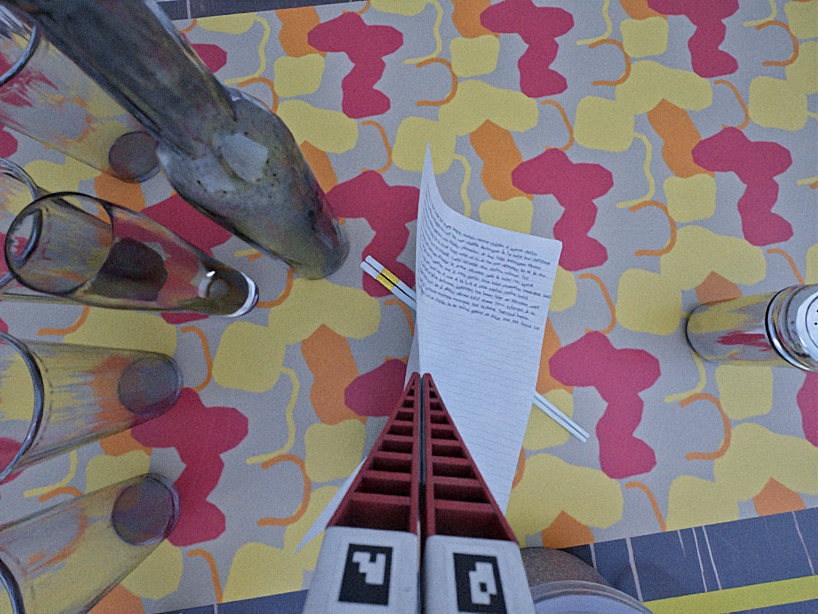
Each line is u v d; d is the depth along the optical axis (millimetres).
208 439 273
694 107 326
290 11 338
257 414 276
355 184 310
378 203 307
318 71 328
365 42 334
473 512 102
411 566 85
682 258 302
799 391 284
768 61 335
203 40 332
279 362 283
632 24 341
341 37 334
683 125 323
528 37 337
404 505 102
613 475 272
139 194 306
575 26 339
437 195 263
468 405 278
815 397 284
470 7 342
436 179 311
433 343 276
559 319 292
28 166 309
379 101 323
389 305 292
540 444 275
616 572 262
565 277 298
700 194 312
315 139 316
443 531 107
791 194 313
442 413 145
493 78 329
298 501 266
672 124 323
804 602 260
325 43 333
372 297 293
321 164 312
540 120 322
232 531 262
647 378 285
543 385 283
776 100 329
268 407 277
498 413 276
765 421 280
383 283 288
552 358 286
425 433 132
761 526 268
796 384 285
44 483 266
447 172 313
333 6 340
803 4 347
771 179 315
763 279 300
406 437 129
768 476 273
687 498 270
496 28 338
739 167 317
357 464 271
